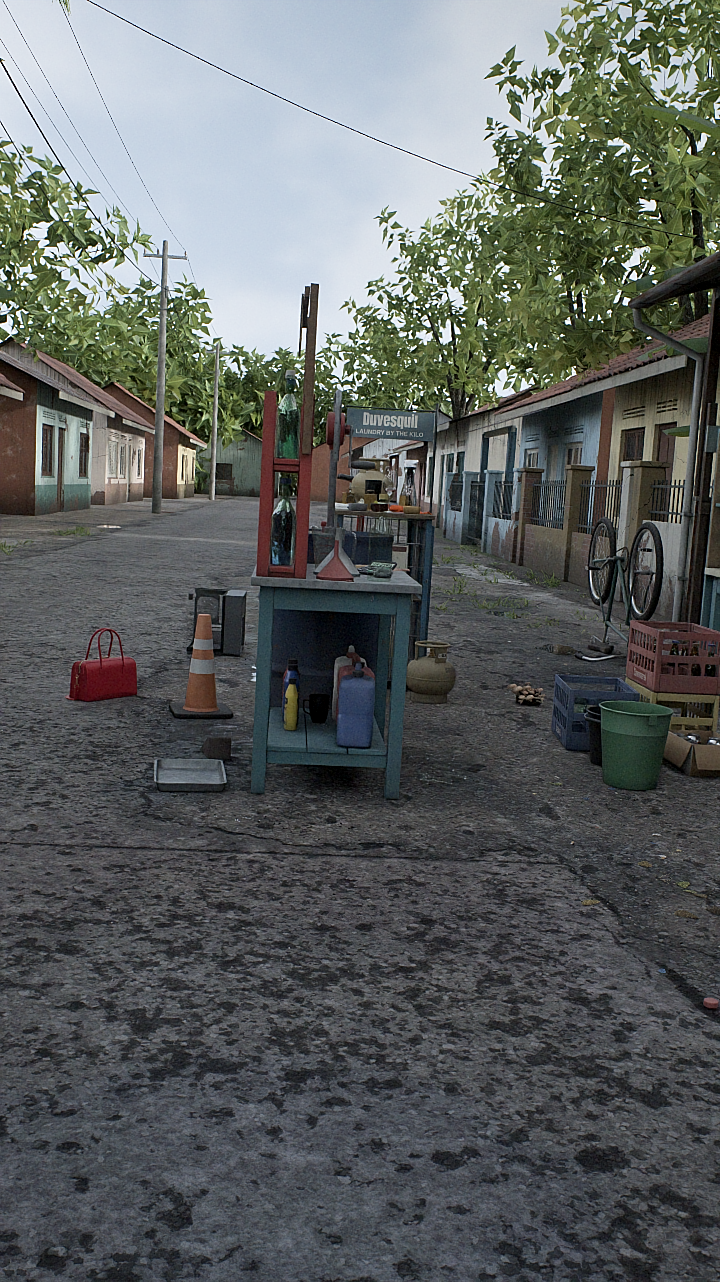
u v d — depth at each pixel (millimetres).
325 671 4850
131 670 5749
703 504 8989
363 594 4032
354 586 3989
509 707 6043
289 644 4870
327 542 4784
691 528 9138
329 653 4845
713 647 5436
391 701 4085
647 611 7429
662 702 5510
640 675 5267
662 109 10231
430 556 6248
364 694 4100
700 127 10533
